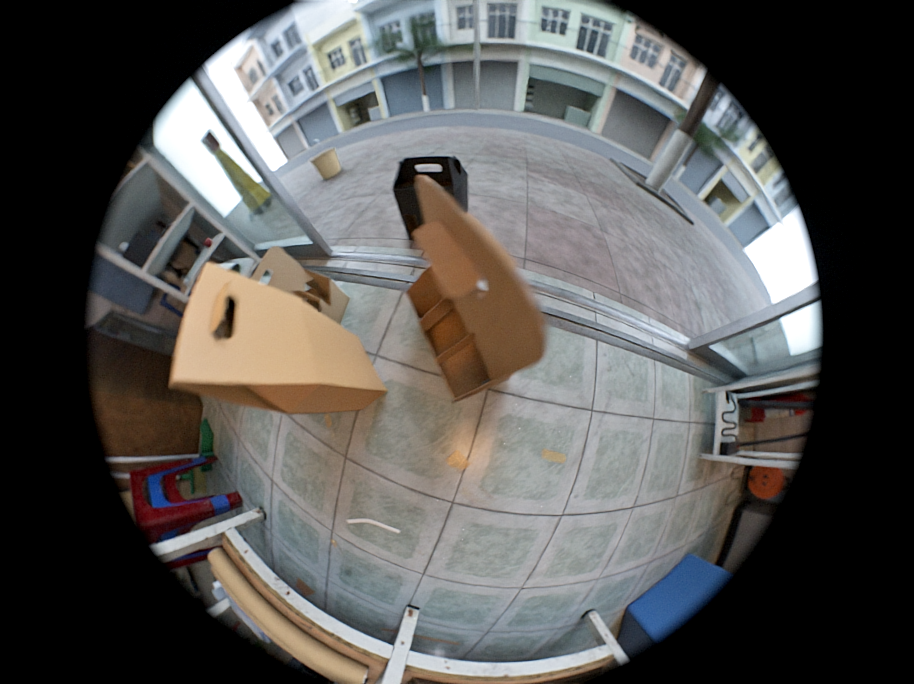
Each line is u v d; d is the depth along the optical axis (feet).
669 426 0.935
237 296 0.396
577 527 0.780
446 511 0.973
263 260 0.763
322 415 1.269
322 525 0.864
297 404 0.592
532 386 1.273
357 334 1.512
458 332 1.436
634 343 1.300
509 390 1.277
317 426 1.233
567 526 0.804
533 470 1.047
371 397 1.191
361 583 0.599
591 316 1.433
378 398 1.311
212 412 1.235
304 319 0.754
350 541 0.824
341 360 0.924
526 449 1.113
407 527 0.917
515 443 1.137
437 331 1.457
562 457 1.053
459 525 0.919
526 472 1.047
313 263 1.947
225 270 0.359
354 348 1.239
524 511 0.923
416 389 1.323
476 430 1.197
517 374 1.313
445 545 0.844
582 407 1.172
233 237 0.810
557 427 1.144
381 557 0.774
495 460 1.104
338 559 0.711
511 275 0.265
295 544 0.702
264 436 1.172
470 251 0.379
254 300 0.480
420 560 0.777
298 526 0.815
